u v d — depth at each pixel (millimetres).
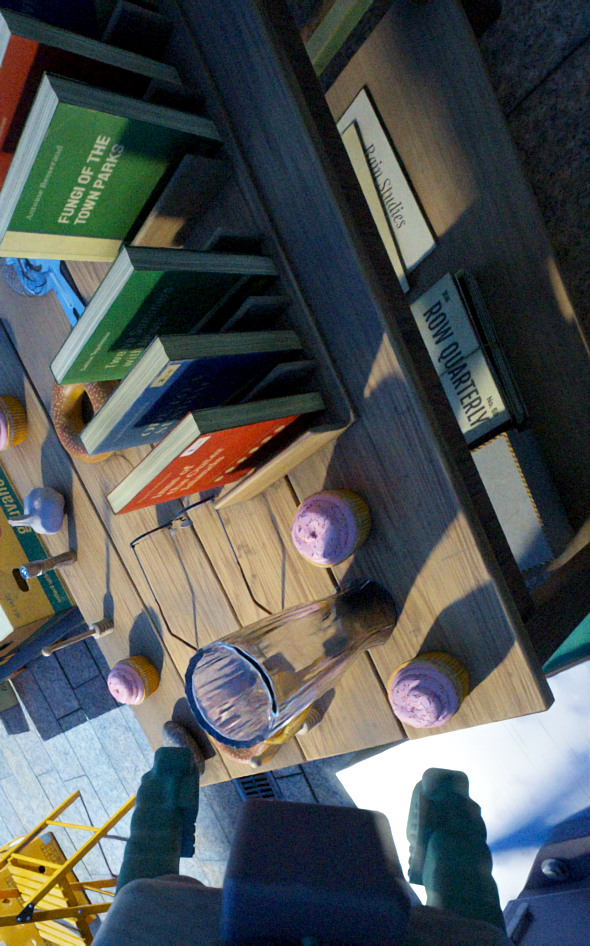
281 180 445
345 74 843
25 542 1771
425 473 462
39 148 384
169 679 775
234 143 449
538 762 653
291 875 105
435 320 822
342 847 114
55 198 425
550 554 813
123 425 446
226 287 445
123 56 422
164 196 447
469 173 798
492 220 802
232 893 106
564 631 556
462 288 807
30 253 462
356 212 500
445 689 485
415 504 477
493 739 677
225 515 607
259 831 120
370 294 437
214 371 433
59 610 1798
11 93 396
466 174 801
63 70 399
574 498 866
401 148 835
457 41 755
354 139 858
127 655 813
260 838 118
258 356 446
